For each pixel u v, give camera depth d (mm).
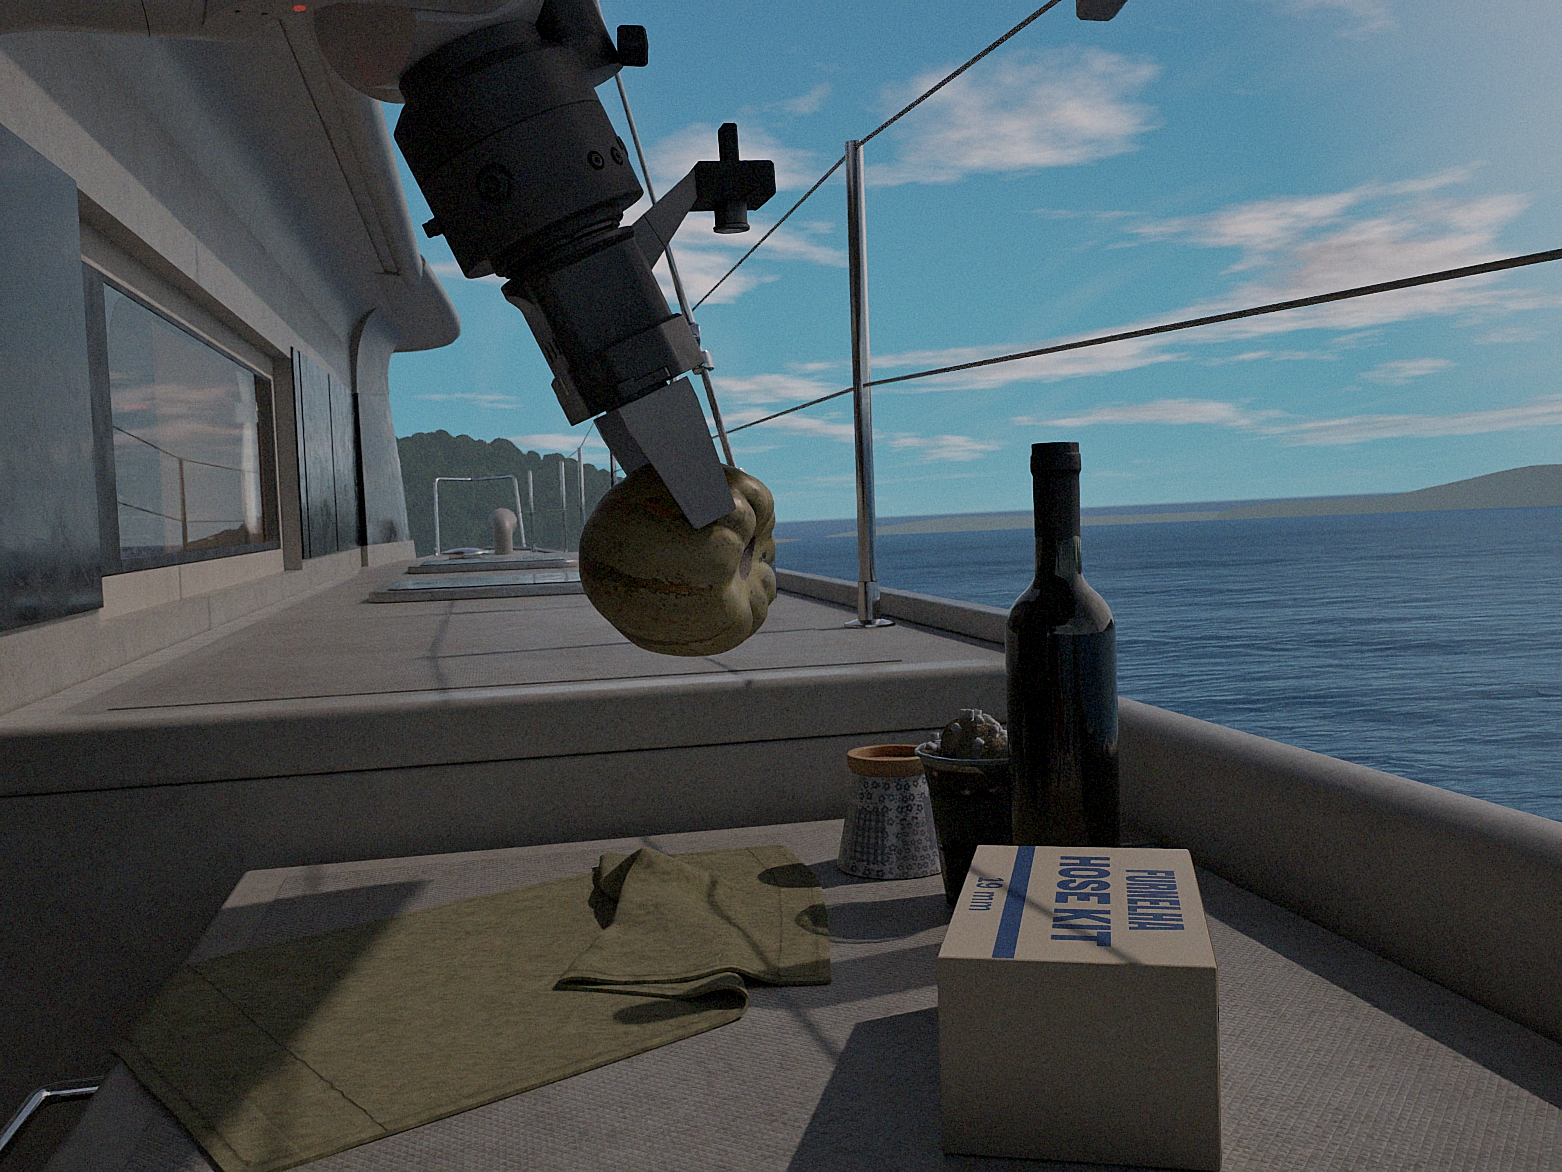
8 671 1297
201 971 903
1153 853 773
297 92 2472
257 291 2886
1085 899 690
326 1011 820
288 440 3351
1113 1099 599
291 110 2568
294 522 3363
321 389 3907
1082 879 726
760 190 617
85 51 1664
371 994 846
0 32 505
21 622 1322
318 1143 646
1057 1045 603
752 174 615
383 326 5199
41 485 1401
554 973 872
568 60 581
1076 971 599
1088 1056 600
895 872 1070
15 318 1347
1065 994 601
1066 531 884
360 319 4894
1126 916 660
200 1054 760
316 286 3864
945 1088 615
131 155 1866
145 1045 780
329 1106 687
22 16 498
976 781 961
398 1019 801
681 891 1008
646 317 581
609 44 619
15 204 1363
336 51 614
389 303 4900
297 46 2258
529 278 575
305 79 2427
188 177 2236
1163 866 745
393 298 4785
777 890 1043
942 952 617
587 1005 813
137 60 1903
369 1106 684
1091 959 600
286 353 3276
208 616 2226
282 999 843
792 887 1050
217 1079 725
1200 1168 593
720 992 827
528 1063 730
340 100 2519
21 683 1331
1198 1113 591
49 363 1447
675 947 900
